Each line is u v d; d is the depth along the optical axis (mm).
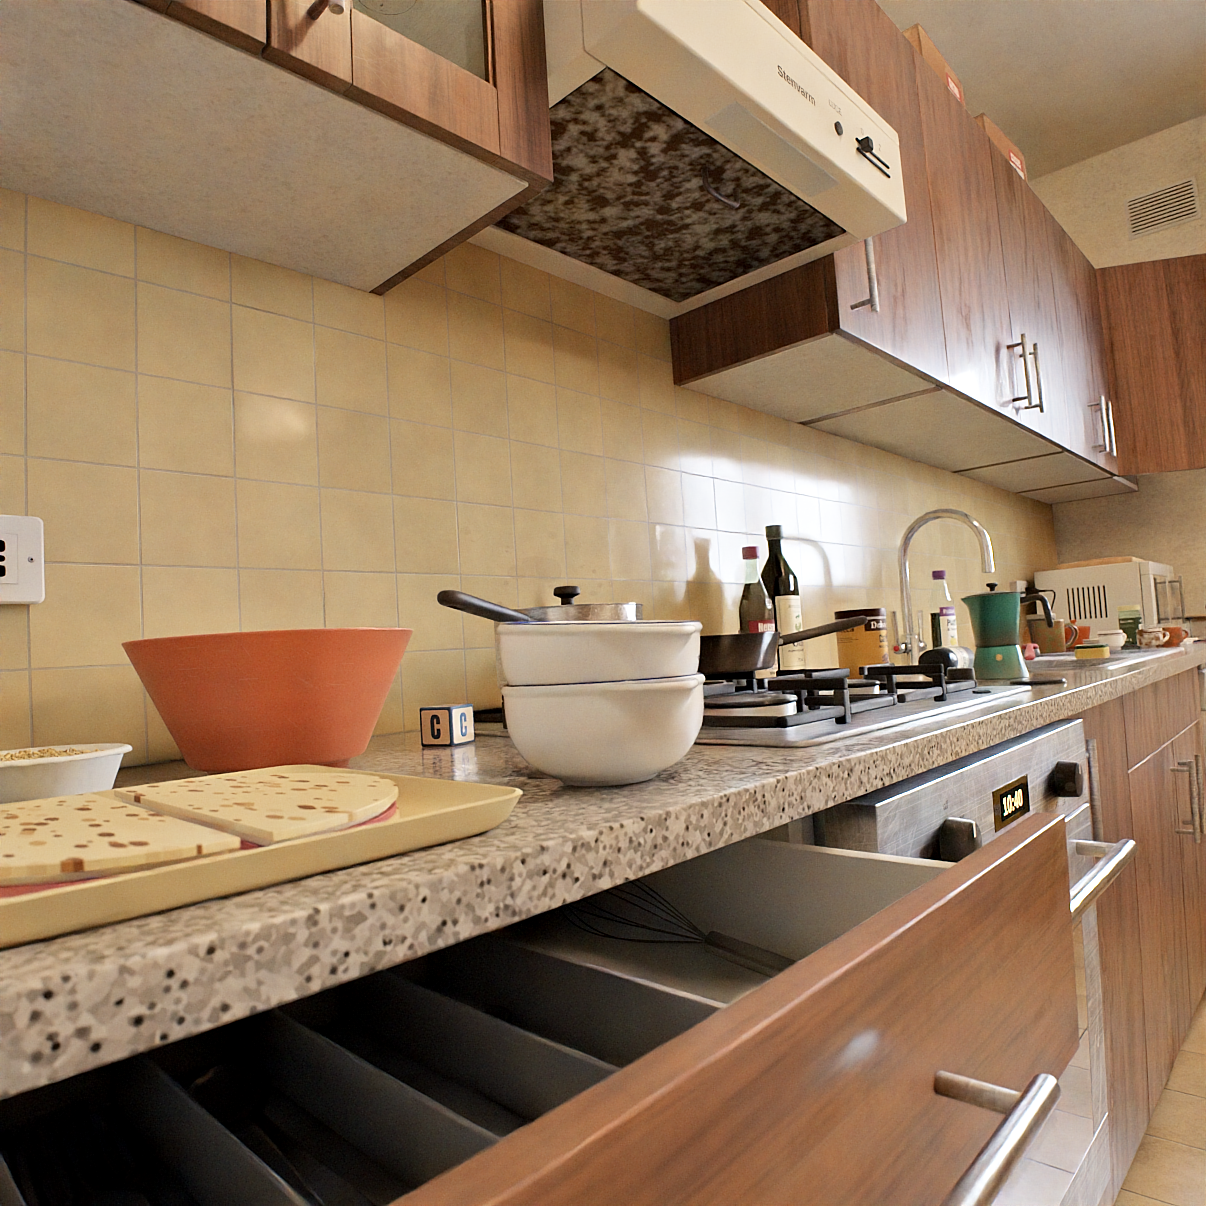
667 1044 242
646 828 417
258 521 910
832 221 1170
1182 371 2624
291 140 720
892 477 2137
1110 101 2762
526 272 1240
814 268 1283
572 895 376
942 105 1711
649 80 844
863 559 1975
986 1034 383
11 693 728
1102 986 1161
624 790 498
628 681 485
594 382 1331
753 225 1165
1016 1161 282
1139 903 1368
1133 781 1393
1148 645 2143
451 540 1100
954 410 1759
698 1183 223
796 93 957
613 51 798
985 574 2594
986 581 2595
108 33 576
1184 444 2616
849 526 1936
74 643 769
